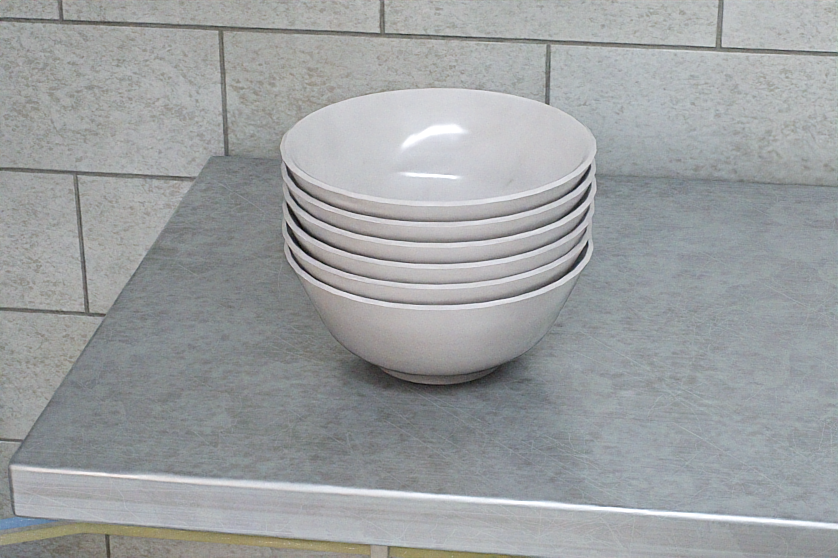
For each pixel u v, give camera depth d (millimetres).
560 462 886
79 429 915
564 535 860
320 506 872
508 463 885
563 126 961
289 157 915
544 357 977
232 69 1204
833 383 952
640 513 851
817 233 1111
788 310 1023
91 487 886
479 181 990
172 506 884
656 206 1147
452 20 1170
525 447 898
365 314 901
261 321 1015
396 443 902
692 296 1039
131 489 883
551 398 939
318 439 905
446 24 1172
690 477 874
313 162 953
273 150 1223
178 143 1230
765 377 957
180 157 1234
